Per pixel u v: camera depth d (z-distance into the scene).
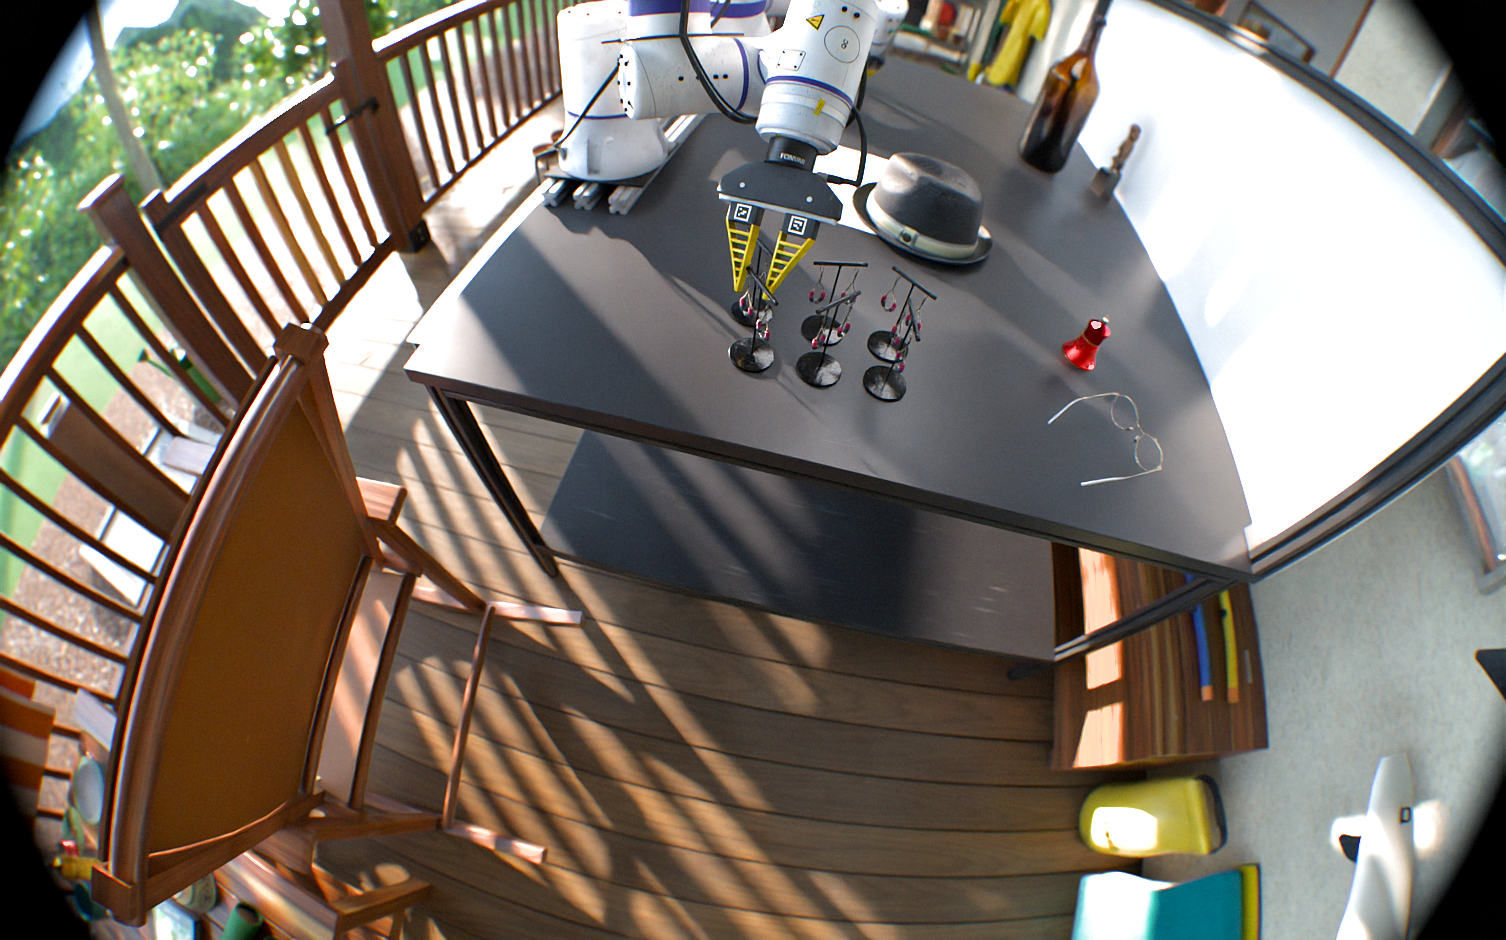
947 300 0.775
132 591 0.945
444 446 1.449
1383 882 0.219
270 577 0.388
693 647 1.243
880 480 0.591
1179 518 0.611
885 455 0.607
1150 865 0.952
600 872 0.940
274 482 0.372
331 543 0.550
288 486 0.400
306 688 0.544
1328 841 0.485
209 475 0.272
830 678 1.235
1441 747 0.320
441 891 0.847
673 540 1.138
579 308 0.682
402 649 1.133
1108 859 0.998
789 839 1.025
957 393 0.672
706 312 0.699
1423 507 0.493
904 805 1.082
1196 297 0.838
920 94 1.350
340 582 0.646
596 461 1.218
